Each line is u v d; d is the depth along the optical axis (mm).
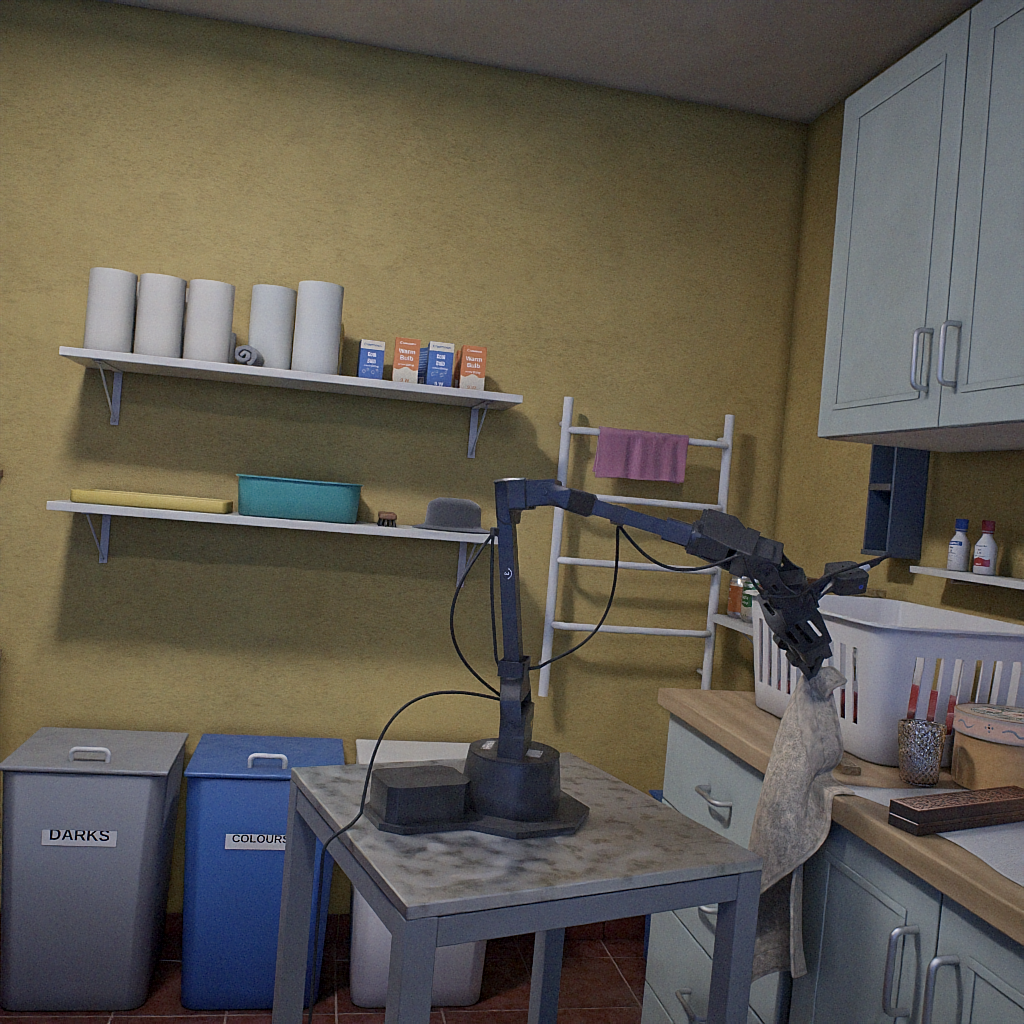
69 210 2384
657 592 2723
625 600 2705
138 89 2408
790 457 2729
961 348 1526
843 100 2587
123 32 2396
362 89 2519
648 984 1888
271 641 2514
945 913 1043
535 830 1170
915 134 1697
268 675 2515
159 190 2426
